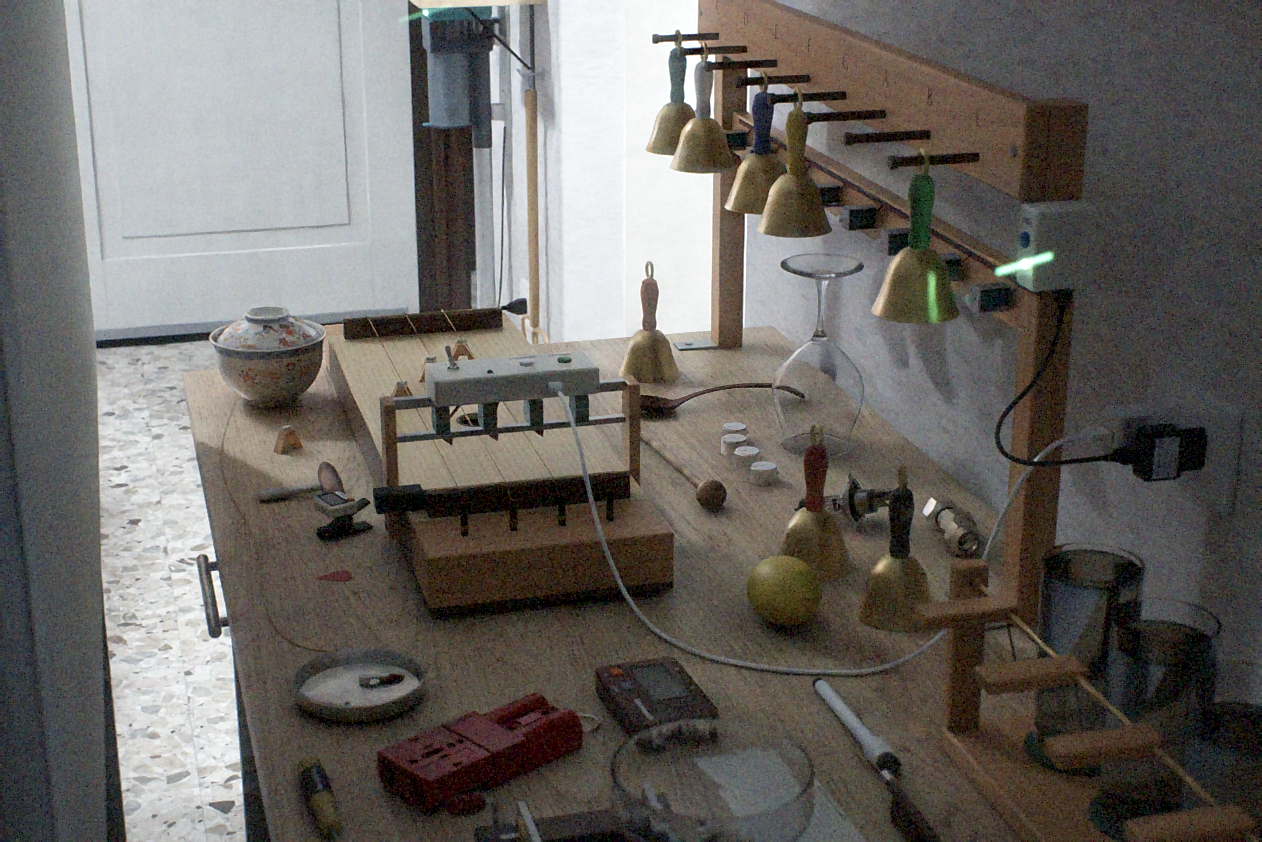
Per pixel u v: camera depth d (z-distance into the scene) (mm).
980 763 1318
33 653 776
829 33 1774
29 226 891
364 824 1276
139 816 2755
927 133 1579
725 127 2169
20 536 760
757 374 2162
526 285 3718
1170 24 1451
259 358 2004
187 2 4622
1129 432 1465
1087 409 1627
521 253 3774
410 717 1414
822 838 1258
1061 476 1683
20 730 784
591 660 1500
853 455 1921
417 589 1623
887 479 1860
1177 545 1507
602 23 3346
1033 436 1502
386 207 4897
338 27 4731
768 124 1830
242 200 4803
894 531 1548
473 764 1300
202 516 3802
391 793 1313
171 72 4663
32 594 767
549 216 3511
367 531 1740
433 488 1653
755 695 1446
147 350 4814
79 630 1057
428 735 1334
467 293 5079
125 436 4231
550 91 3418
